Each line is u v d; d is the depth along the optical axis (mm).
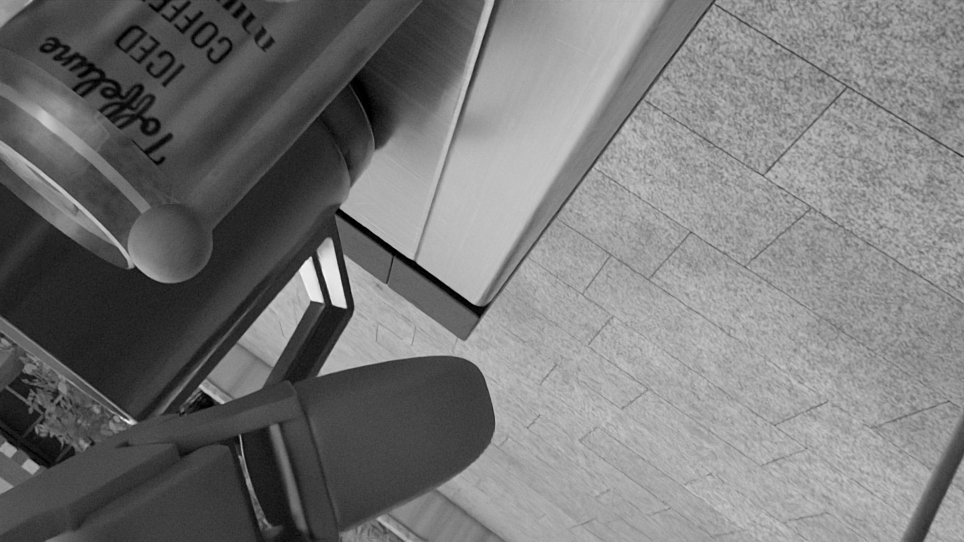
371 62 290
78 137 169
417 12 253
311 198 300
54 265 248
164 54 175
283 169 286
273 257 298
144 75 173
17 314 244
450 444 152
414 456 149
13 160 191
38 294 246
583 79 232
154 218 142
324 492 145
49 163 169
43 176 169
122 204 176
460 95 274
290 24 189
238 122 186
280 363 359
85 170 171
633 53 215
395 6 165
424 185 339
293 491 148
